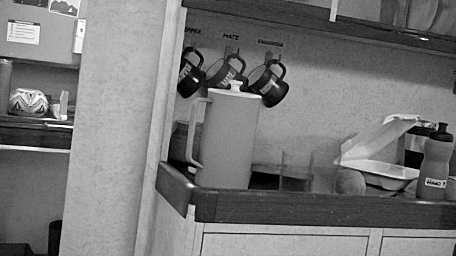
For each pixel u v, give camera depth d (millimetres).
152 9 1243
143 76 1258
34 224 3148
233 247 1203
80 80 1275
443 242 1406
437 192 1531
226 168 1293
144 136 1297
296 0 1657
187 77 1527
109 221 1271
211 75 1630
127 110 1249
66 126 2499
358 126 1843
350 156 1726
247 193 1192
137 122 1268
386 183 1596
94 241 1270
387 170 1776
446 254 1416
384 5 1809
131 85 1244
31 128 2488
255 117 1314
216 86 1579
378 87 1848
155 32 1263
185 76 1524
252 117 1303
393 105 1879
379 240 1336
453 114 1973
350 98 1817
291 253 1256
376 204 1311
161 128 1392
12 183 3074
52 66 2952
